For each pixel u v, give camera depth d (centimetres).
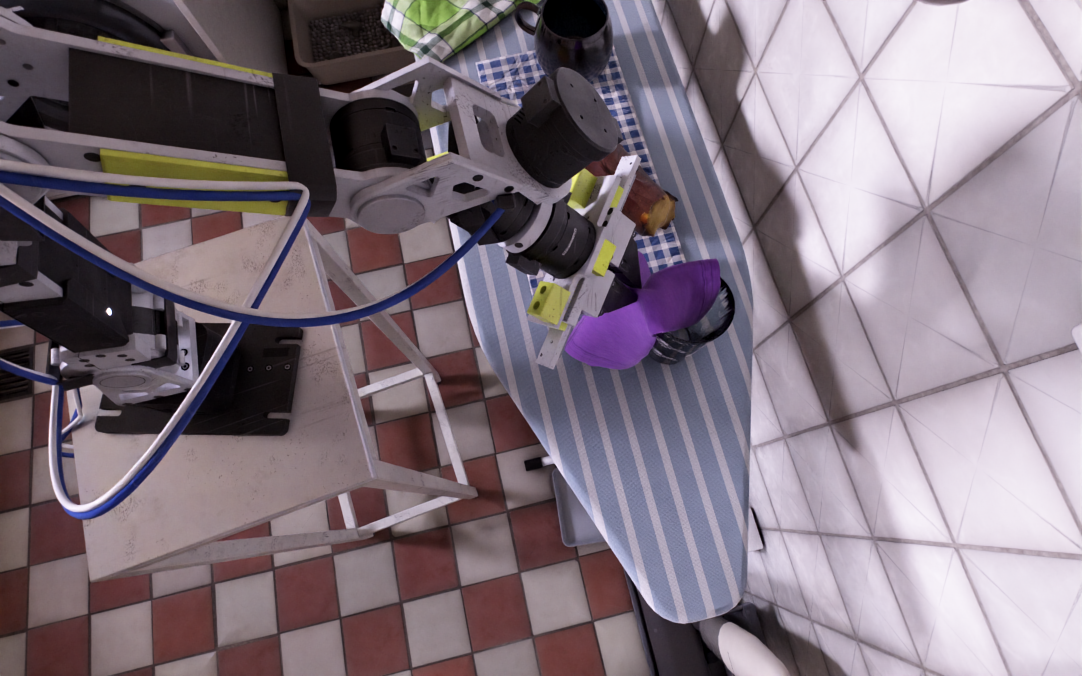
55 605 138.4
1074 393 40.2
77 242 23.9
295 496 59.6
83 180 27.0
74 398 60.2
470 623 136.6
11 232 27.9
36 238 28.9
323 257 76.7
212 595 138.9
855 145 57.0
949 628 59.7
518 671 133.5
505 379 65.2
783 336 81.6
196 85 29.2
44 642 136.0
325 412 62.2
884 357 60.1
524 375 65.1
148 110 27.4
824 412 75.3
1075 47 35.0
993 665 54.5
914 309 54.0
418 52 77.0
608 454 62.4
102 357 43.7
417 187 33.7
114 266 24.6
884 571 69.6
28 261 32.7
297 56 172.6
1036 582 47.2
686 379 64.8
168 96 28.2
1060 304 39.7
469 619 136.8
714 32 81.3
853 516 73.8
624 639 135.4
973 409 49.7
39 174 23.8
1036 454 44.3
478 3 79.2
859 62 53.8
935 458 55.9
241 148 29.2
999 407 46.8
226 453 61.0
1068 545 43.4
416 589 138.9
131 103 27.1
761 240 81.6
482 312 67.4
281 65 178.9
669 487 61.3
